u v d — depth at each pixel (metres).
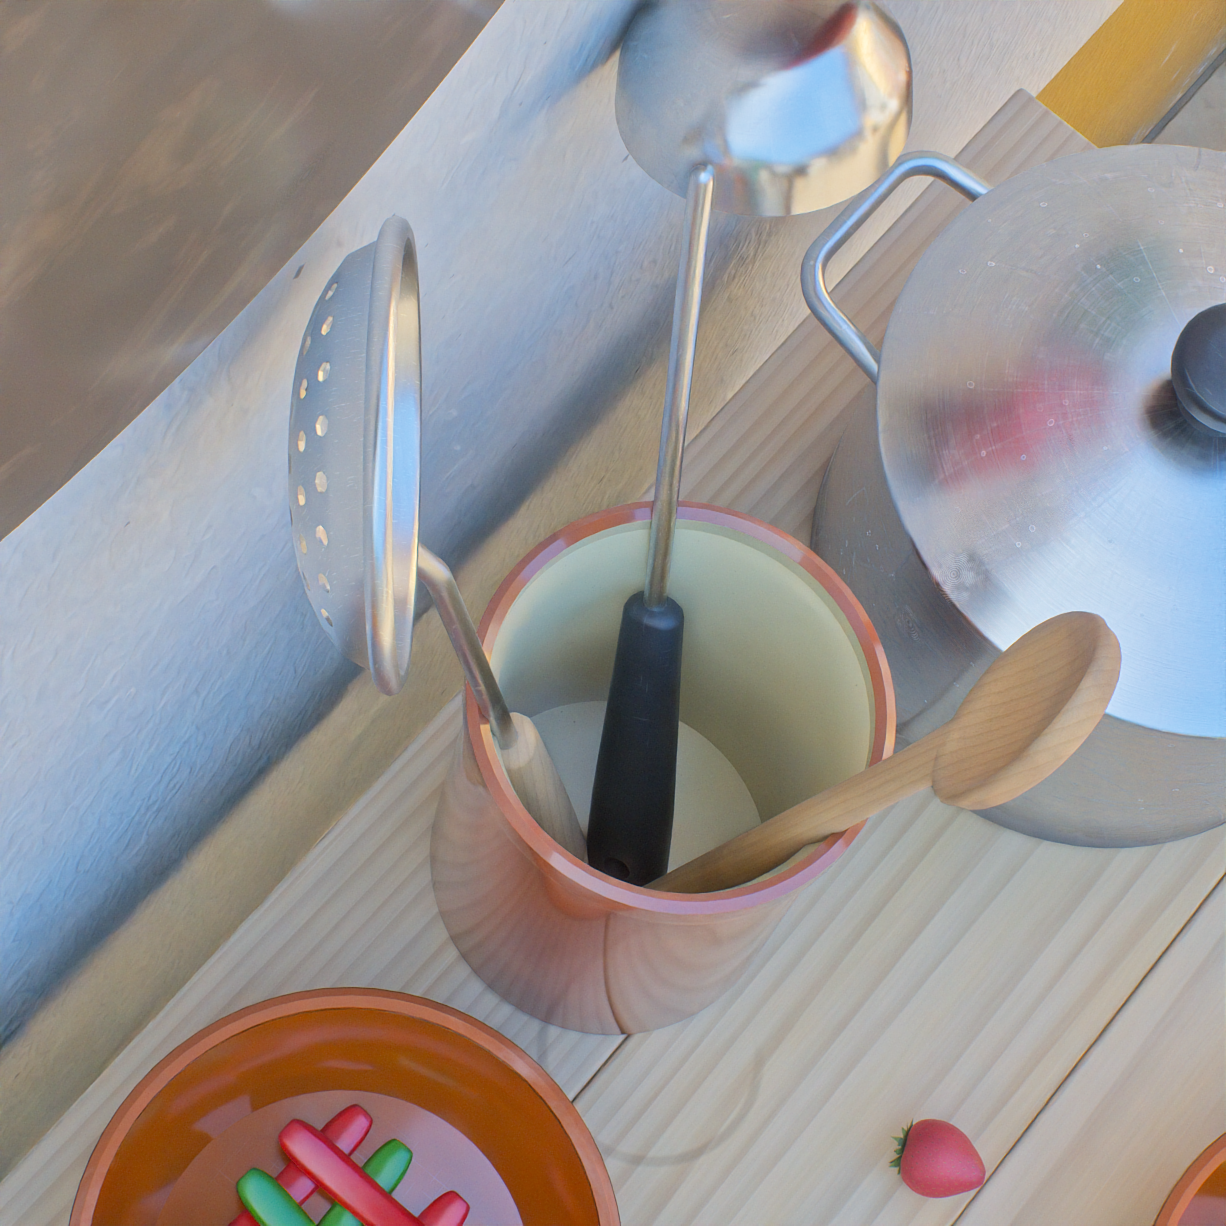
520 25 0.807
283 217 0.496
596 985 0.992
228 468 0.861
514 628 0.941
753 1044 1.054
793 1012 1.060
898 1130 1.050
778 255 1.336
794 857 0.928
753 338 1.427
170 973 1.305
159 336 0.486
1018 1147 1.055
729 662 1.021
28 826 0.948
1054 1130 1.058
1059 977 1.078
